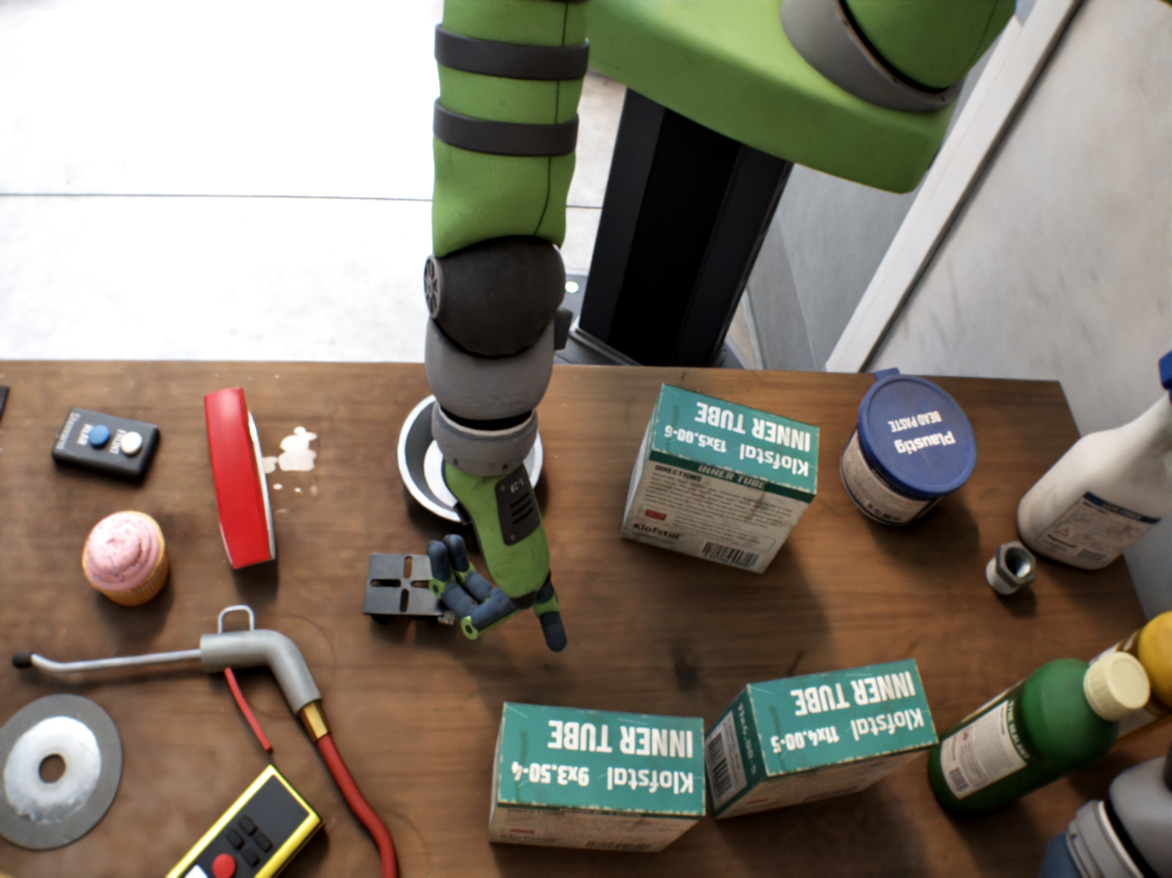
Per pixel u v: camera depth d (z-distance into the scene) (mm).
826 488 789
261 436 715
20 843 532
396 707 630
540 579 585
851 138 760
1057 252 983
